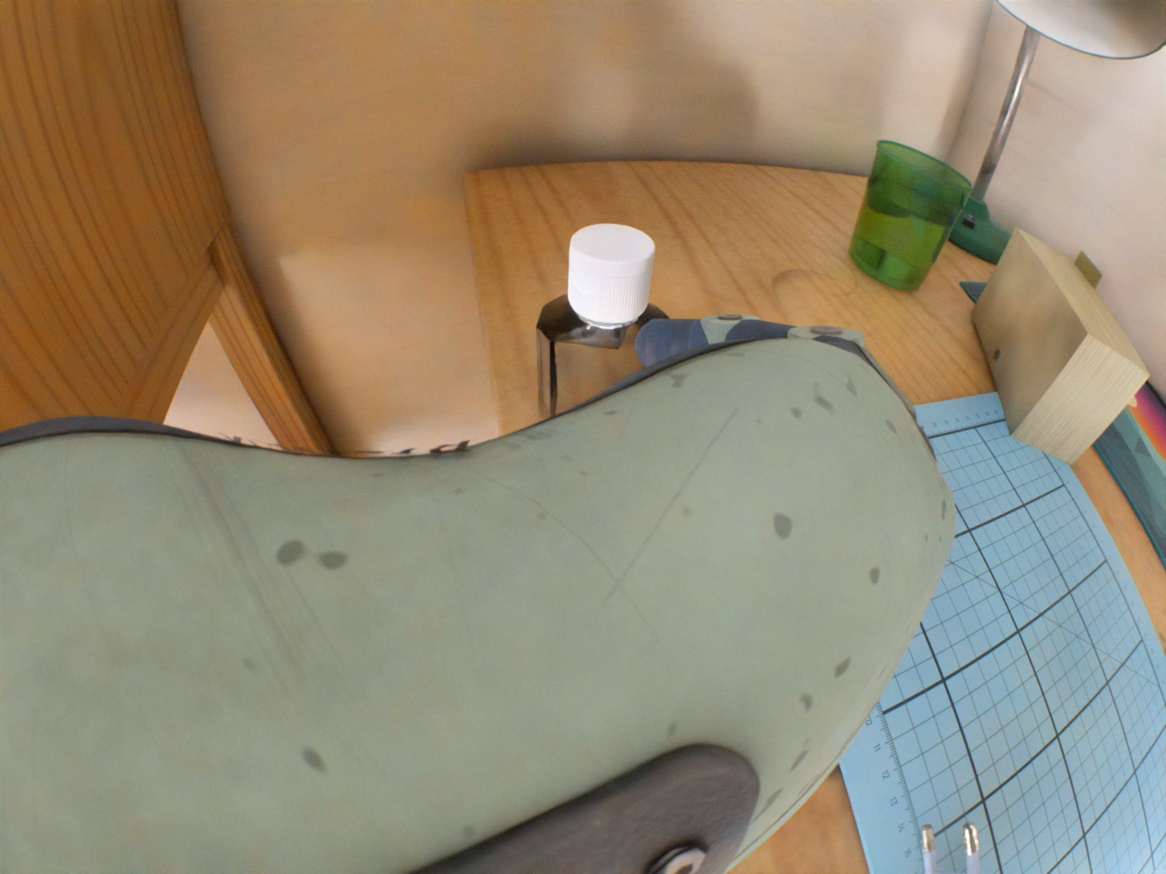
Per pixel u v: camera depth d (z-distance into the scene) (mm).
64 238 144
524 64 332
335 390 547
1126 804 66
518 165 403
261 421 550
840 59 357
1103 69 197
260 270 406
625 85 363
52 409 141
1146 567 140
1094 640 120
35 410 129
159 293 241
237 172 328
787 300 264
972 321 272
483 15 292
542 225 308
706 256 290
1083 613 129
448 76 326
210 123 285
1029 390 186
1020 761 97
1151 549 147
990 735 106
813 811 103
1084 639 122
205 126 285
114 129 169
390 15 273
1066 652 120
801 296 268
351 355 516
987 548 156
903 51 347
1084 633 123
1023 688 115
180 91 233
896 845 89
